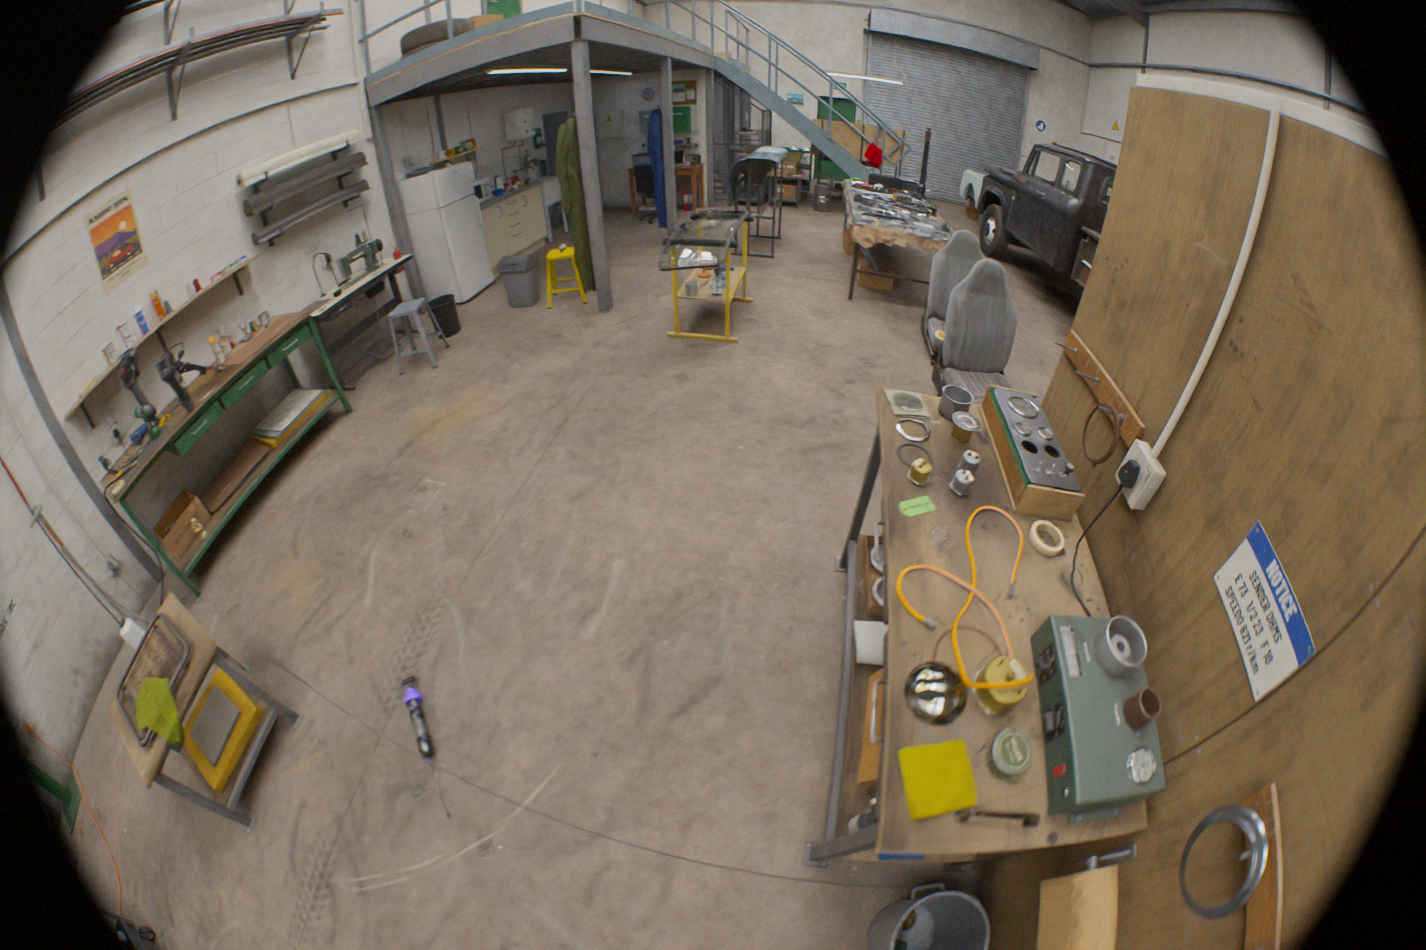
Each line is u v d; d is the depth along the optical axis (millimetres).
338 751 1329
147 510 1642
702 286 3543
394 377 3392
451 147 4117
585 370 3275
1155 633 667
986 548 1006
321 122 2394
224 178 1722
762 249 5283
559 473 2505
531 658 1732
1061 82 6183
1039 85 6456
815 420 2815
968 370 2874
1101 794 495
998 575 949
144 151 904
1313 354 288
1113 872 458
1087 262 3533
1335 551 239
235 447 2461
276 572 1937
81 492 1038
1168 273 673
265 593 1828
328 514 2272
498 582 1991
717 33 7581
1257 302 410
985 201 5914
